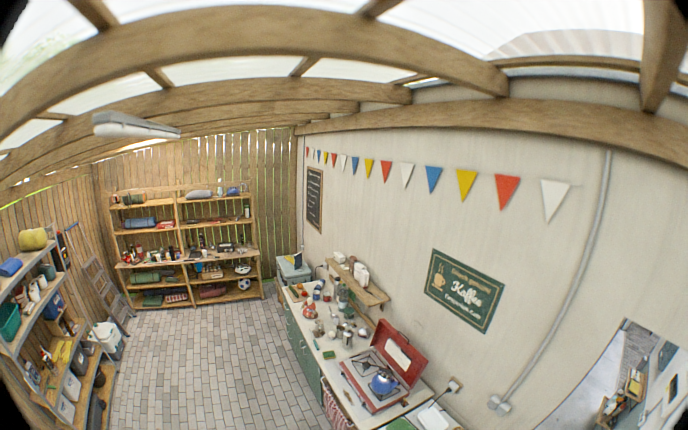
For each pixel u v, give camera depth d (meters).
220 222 3.128
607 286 0.487
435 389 1.306
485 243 1.023
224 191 3.294
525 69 0.682
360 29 0.452
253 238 3.650
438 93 1.170
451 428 0.994
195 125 1.840
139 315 2.456
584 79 0.484
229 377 2.002
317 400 1.927
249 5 0.327
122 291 2.681
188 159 2.892
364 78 1.237
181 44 0.294
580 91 0.517
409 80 1.161
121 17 0.215
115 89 0.545
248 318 3.044
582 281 0.590
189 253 3.014
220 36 0.327
